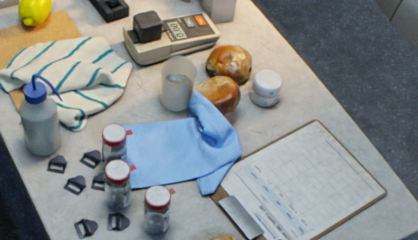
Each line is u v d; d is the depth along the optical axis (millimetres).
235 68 1340
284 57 1422
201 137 1279
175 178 1253
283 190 1238
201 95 1277
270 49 1435
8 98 1371
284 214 1211
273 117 1334
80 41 1408
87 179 1262
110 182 1149
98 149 1298
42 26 1476
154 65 1412
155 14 1357
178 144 1293
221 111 1278
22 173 1273
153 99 1362
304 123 1326
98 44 1409
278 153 1282
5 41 1454
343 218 1205
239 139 1306
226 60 1348
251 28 1470
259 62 1414
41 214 1225
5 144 1317
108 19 1470
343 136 1308
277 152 1283
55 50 1406
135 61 1406
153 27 1344
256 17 1490
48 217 1221
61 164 1272
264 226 1198
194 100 1284
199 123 1284
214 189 1229
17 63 1398
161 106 1352
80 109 1312
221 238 1128
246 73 1358
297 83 1382
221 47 1363
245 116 1336
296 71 1400
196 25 1422
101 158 1287
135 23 1354
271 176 1254
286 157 1277
